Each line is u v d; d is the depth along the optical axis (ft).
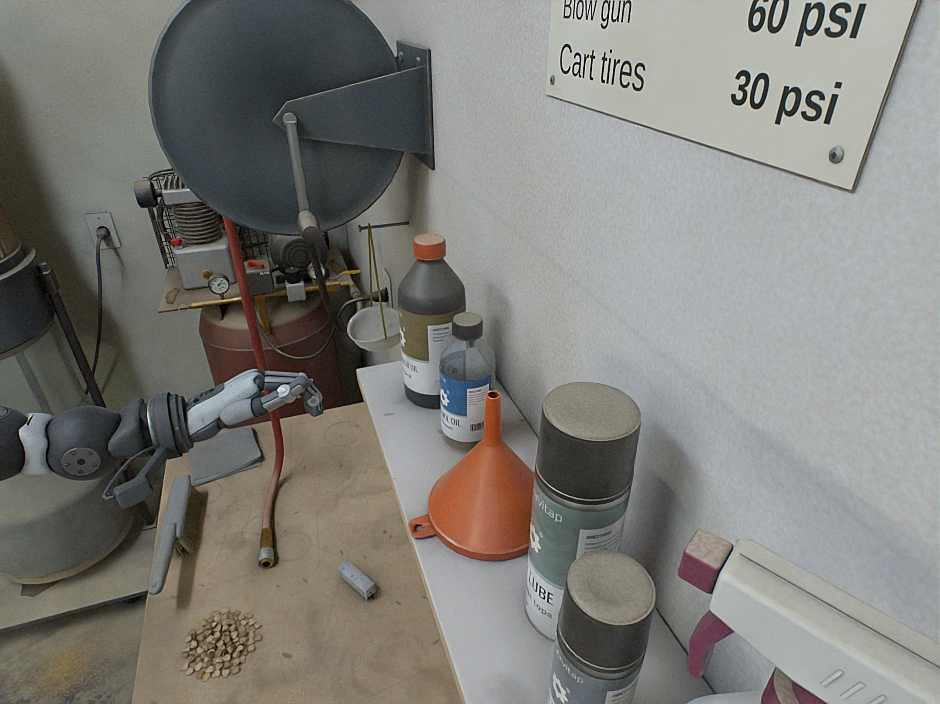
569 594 1.012
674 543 1.398
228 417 1.846
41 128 5.350
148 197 5.165
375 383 2.407
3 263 4.728
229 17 2.307
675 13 1.071
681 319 1.223
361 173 2.783
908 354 0.780
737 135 0.982
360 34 2.490
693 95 1.064
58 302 5.294
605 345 1.545
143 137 5.654
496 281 2.258
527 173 1.818
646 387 1.394
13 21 4.922
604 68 1.313
